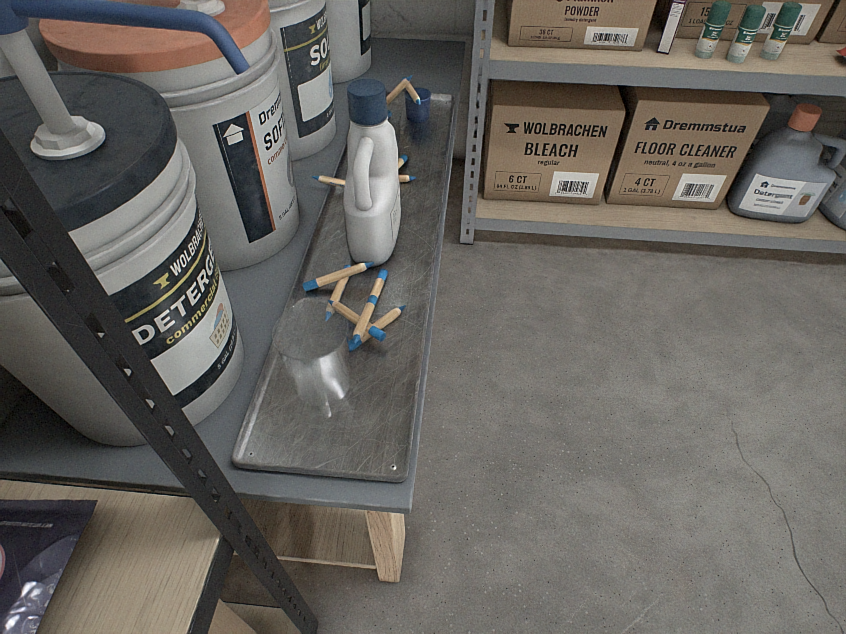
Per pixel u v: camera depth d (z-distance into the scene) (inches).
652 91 52.60
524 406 47.67
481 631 36.08
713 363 50.94
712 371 50.33
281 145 33.44
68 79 23.03
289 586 28.51
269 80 30.25
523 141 55.23
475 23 43.93
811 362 51.11
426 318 32.55
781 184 55.22
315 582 38.01
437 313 54.86
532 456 44.50
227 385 29.20
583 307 55.56
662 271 59.18
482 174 64.30
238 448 27.06
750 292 57.16
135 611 17.96
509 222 58.96
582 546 39.77
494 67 46.54
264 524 37.18
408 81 47.32
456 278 58.23
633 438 45.66
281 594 27.17
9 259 9.40
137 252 19.86
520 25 46.38
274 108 31.51
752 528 40.73
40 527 18.28
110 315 12.23
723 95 52.17
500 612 36.84
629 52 47.21
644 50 47.50
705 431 46.16
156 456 27.24
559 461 44.23
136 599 18.19
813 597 37.60
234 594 37.46
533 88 54.93
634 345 52.31
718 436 45.85
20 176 9.50
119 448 27.51
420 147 46.09
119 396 12.78
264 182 32.99
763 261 60.37
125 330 12.83
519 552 39.46
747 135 53.19
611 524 40.85
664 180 57.70
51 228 10.30
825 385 49.38
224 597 37.33
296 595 30.05
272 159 32.79
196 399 27.27
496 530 40.49
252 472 26.71
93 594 18.29
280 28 36.90
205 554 19.17
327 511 37.81
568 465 44.00
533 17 45.81
